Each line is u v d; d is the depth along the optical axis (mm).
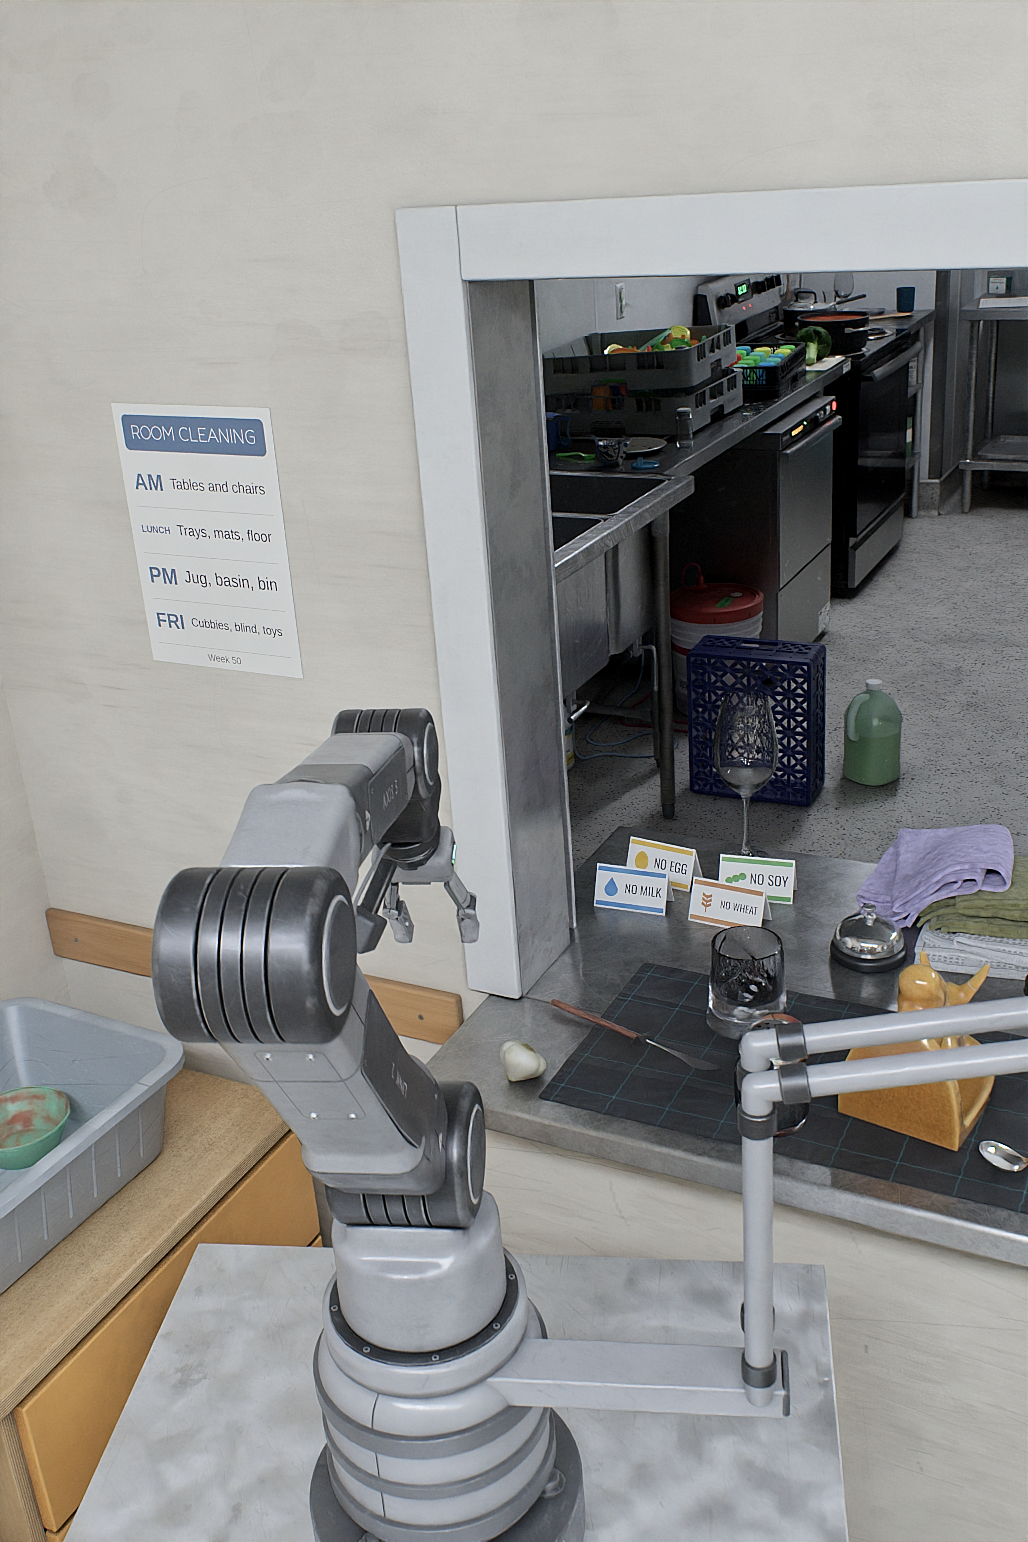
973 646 5320
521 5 1298
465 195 1387
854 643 5437
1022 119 1159
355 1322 1029
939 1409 1686
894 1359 1687
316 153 1439
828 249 1247
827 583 5460
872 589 5996
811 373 5285
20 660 1891
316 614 1652
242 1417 1264
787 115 1235
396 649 1621
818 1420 1218
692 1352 1035
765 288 6075
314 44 1397
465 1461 1030
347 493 1572
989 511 6927
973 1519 1725
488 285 1450
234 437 1609
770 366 4870
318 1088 775
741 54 1233
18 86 1563
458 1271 998
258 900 676
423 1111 897
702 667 4207
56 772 1940
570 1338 1318
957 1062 875
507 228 1367
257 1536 1156
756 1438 1206
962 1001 1488
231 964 667
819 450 5152
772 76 1229
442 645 1575
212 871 700
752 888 1815
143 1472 1220
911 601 5824
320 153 1437
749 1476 1174
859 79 1200
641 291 5295
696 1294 1356
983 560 6243
